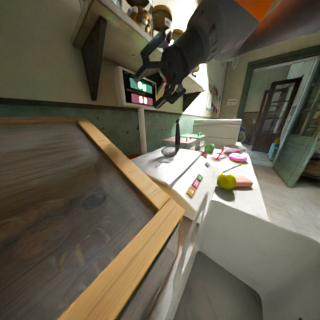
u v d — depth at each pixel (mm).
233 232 132
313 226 962
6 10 191
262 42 231
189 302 129
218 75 1795
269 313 108
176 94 274
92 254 157
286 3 183
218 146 959
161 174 279
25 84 235
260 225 108
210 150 755
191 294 136
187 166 329
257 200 304
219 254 160
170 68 219
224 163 585
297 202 1273
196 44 189
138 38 271
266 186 1629
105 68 370
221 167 535
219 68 1756
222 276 152
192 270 161
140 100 382
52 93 277
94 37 238
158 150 507
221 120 876
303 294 81
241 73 2138
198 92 810
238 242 132
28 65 232
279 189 1542
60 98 293
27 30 218
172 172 288
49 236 169
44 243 160
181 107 916
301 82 2401
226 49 230
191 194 250
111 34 254
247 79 2099
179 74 229
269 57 1803
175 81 239
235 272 151
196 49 193
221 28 175
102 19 209
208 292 137
